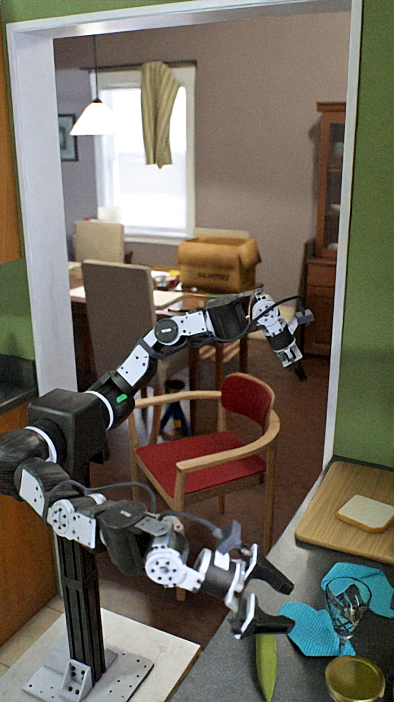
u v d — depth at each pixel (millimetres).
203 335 1372
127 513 931
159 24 1728
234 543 848
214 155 5333
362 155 1468
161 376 3612
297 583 1242
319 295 4771
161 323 1392
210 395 2834
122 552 923
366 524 1374
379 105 1416
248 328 1357
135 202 5858
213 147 5315
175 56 5224
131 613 2416
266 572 938
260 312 1349
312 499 1526
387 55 1376
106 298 3521
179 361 3767
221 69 5075
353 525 1392
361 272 1554
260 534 2890
